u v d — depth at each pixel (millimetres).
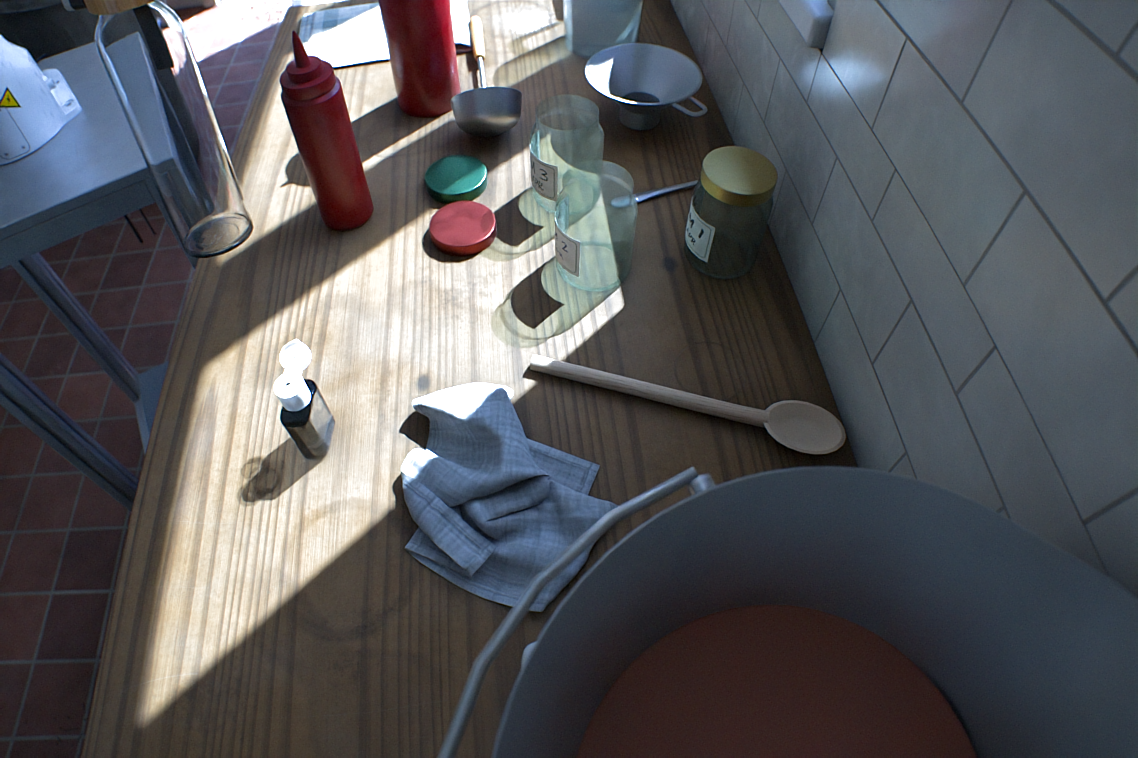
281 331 608
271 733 418
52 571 1372
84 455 1017
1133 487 258
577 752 316
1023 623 282
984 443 362
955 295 380
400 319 614
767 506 294
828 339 564
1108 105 253
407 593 474
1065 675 272
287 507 511
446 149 752
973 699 312
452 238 651
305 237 676
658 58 765
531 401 564
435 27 698
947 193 376
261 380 578
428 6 674
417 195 708
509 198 703
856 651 341
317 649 451
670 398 551
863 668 335
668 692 332
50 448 1550
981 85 331
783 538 313
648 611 317
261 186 725
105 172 741
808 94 548
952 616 307
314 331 607
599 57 753
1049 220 295
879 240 463
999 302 340
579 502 494
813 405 544
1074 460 292
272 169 741
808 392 567
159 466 530
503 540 493
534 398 566
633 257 654
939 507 278
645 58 768
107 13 399
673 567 302
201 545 492
